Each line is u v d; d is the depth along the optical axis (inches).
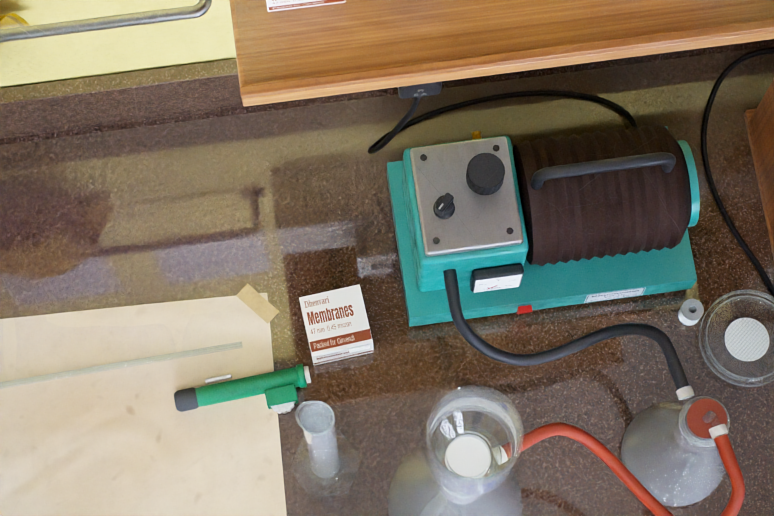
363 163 74.71
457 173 67.47
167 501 70.67
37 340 72.46
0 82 71.02
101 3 65.33
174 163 74.64
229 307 72.89
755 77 75.93
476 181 66.21
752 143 74.56
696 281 73.40
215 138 74.97
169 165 74.62
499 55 55.42
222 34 69.53
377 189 74.40
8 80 70.94
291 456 71.24
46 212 74.00
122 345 72.43
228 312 72.83
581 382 72.17
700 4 56.30
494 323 72.83
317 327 71.02
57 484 70.83
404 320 72.84
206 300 72.93
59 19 66.15
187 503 70.65
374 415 71.73
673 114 75.43
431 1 56.25
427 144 74.97
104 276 73.26
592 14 56.17
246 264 73.45
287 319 72.81
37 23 66.22
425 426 71.62
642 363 72.41
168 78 71.49
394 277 73.34
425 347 72.53
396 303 73.03
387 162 74.73
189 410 71.70
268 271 73.37
